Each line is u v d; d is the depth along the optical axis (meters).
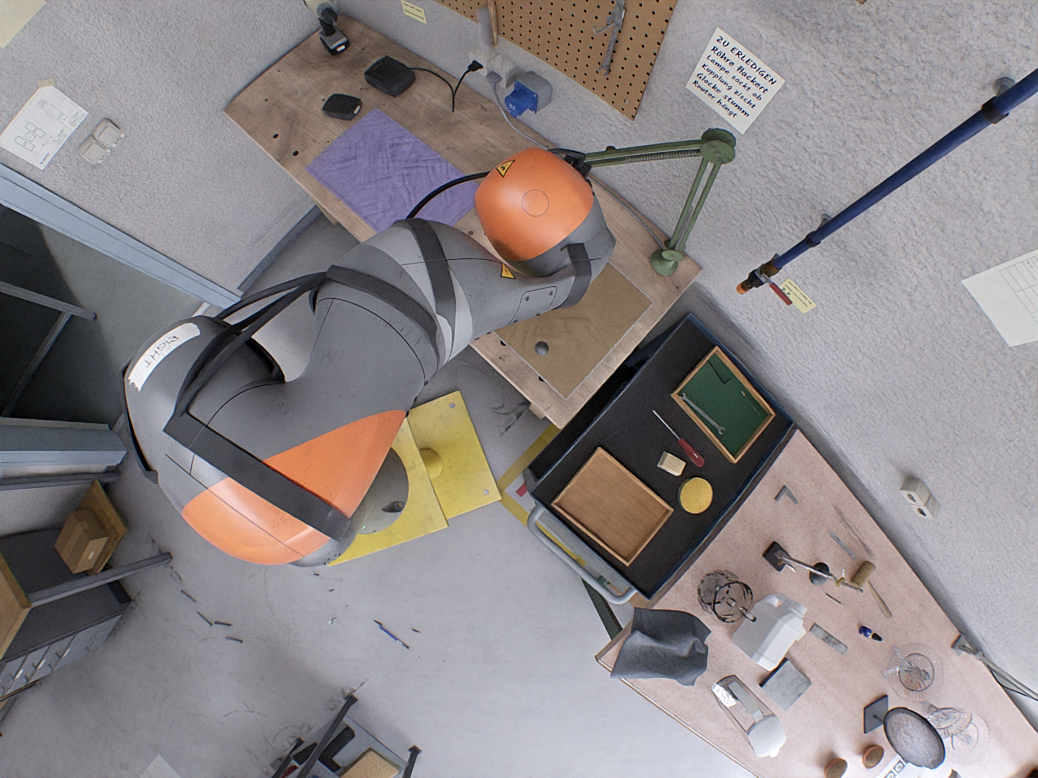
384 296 0.330
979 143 0.337
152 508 1.872
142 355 0.267
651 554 1.077
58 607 1.372
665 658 1.084
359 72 1.154
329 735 1.446
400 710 1.770
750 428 1.108
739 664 1.088
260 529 0.263
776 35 0.448
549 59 0.803
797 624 0.944
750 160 0.682
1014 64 0.253
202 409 0.257
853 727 1.045
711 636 1.101
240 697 1.759
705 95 0.636
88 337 1.980
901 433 0.853
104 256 2.040
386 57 1.104
